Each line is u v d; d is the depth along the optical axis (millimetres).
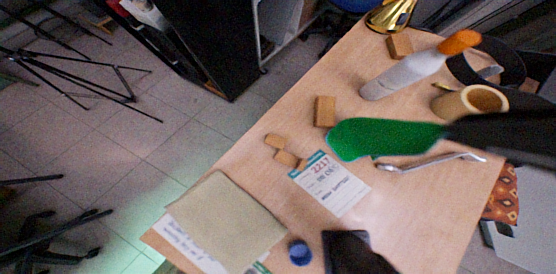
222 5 497
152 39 788
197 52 553
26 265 713
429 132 136
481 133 100
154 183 944
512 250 760
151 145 1014
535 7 490
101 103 1098
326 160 259
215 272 212
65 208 897
